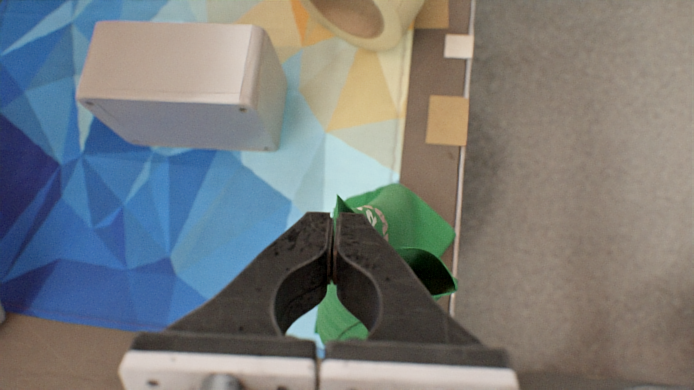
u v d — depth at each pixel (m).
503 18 1.502
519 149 1.387
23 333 0.475
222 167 0.497
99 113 0.445
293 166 0.489
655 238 1.286
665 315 1.234
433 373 0.115
